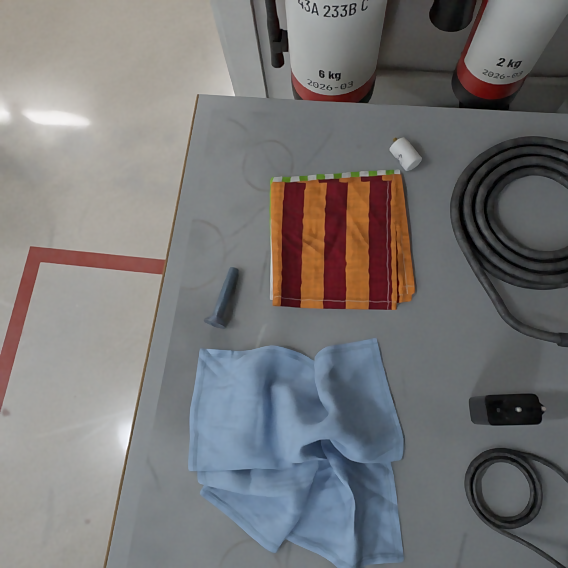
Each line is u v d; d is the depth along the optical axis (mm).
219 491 454
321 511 442
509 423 406
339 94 788
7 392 1425
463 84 812
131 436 477
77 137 1639
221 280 511
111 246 1521
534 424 404
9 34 1780
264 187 536
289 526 430
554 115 528
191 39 1706
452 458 446
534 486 431
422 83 970
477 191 506
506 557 421
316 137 546
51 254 1531
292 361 479
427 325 480
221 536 445
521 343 468
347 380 468
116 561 447
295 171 537
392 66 935
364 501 436
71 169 1608
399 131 539
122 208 1553
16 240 1555
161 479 463
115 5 1775
